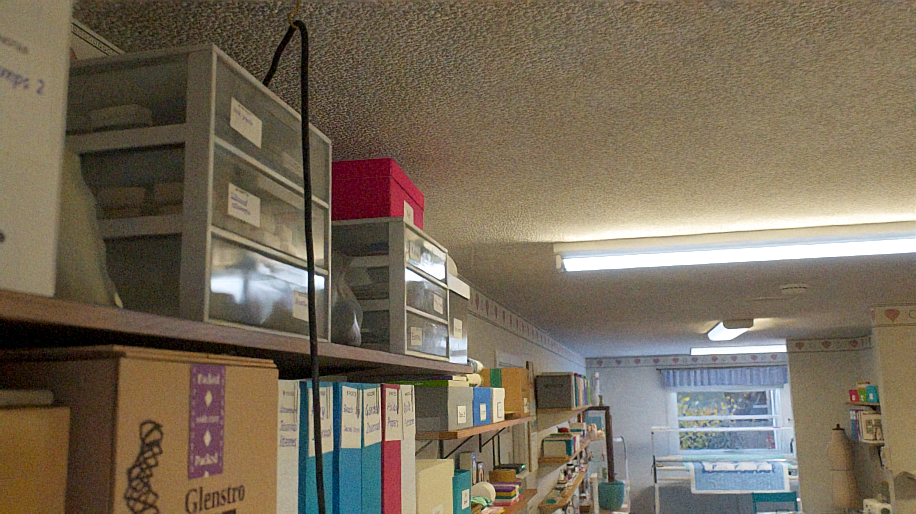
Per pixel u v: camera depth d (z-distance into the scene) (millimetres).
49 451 548
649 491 10664
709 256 2583
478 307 3688
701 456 10072
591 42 1167
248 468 772
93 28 1085
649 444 10761
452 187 1952
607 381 11008
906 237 2514
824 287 4047
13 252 549
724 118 1505
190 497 670
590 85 1329
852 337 7912
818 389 7900
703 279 3652
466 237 2565
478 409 2460
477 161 1742
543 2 1045
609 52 1202
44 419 546
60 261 633
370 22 1088
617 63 1243
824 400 7872
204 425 697
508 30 1122
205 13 1051
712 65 1259
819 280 3781
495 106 1415
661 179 1925
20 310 540
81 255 639
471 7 1053
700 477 9593
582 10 1069
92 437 586
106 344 773
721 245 2587
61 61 608
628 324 5922
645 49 1195
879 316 4847
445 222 2339
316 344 980
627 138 1610
